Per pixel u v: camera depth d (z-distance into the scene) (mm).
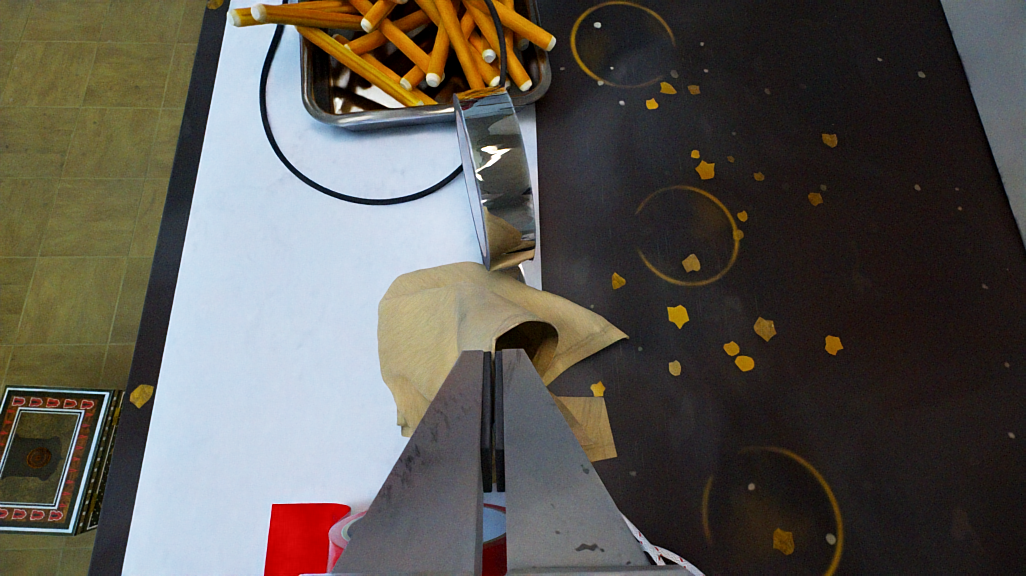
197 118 313
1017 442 273
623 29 346
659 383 275
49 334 1142
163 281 281
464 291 224
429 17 312
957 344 288
